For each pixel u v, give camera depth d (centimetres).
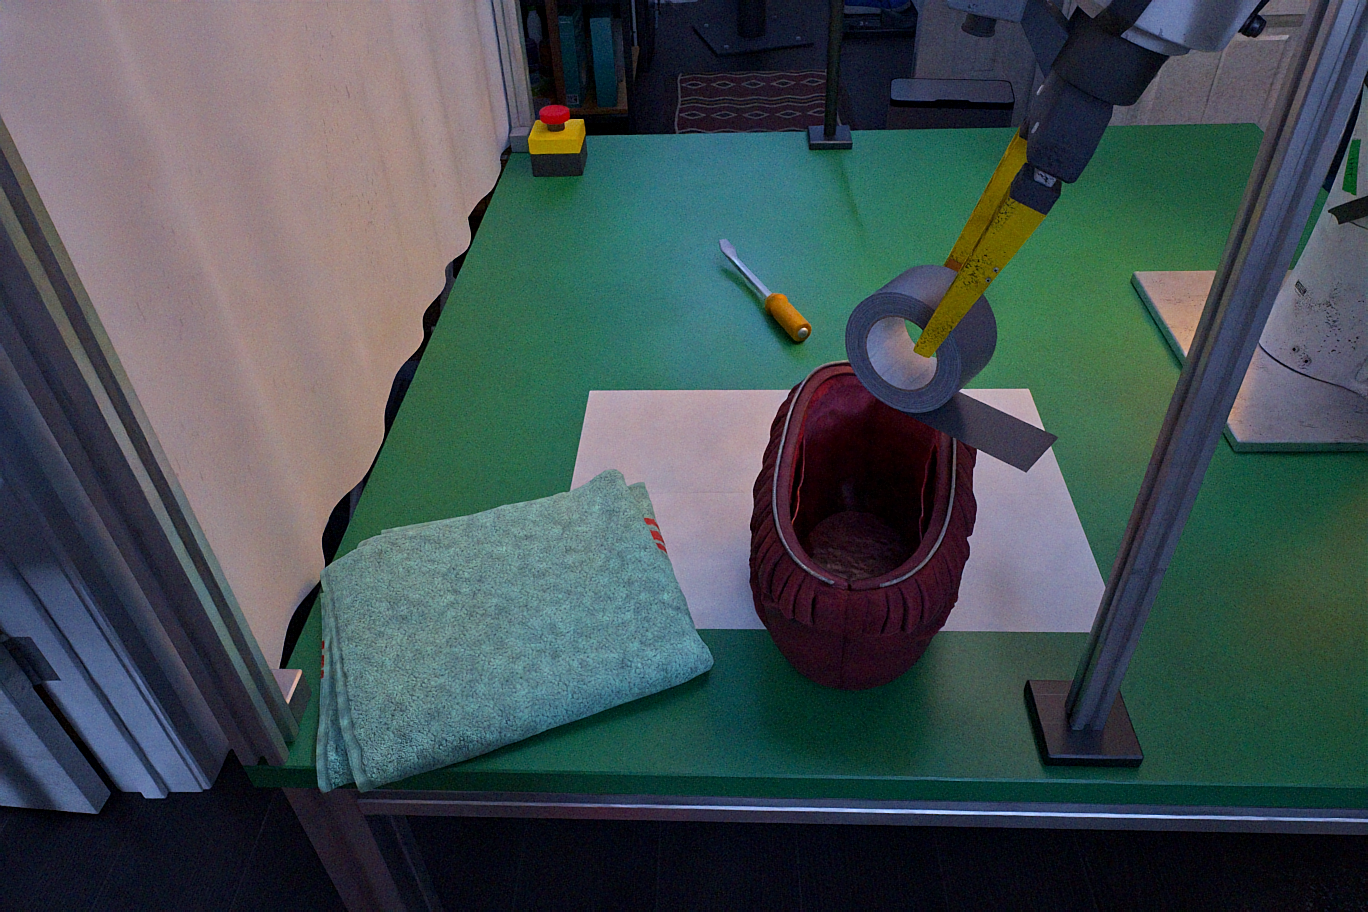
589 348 101.3
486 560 73.9
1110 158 132.3
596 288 110.7
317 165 79.8
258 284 70.1
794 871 132.1
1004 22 281.7
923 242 116.1
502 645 67.6
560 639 67.8
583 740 65.1
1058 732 62.9
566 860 134.4
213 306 61.9
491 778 64.2
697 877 131.9
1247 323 43.6
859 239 117.3
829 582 57.4
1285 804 62.1
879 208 123.4
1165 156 132.1
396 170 98.6
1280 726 64.0
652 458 87.3
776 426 69.2
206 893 132.7
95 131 51.4
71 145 49.8
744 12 396.9
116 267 53.3
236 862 136.0
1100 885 129.1
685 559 77.5
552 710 64.2
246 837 138.8
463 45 119.0
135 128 54.1
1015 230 50.2
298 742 65.8
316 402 78.9
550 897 130.6
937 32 283.3
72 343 43.8
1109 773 61.8
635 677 65.2
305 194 75.1
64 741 133.8
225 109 64.3
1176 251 112.3
